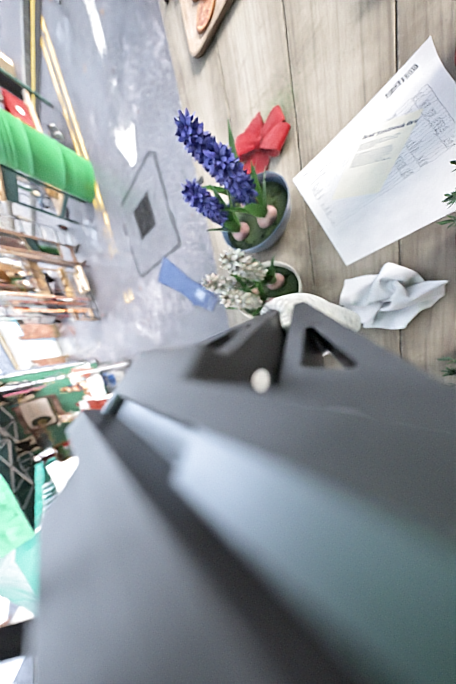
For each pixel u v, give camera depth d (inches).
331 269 14.15
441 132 9.31
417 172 10.16
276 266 14.40
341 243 13.26
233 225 13.25
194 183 9.88
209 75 15.63
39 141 71.11
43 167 75.87
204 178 18.91
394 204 11.05
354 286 13.15
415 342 12.31
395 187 10.83
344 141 11.61
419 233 10.79
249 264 10.00
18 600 113.63
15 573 104.99
